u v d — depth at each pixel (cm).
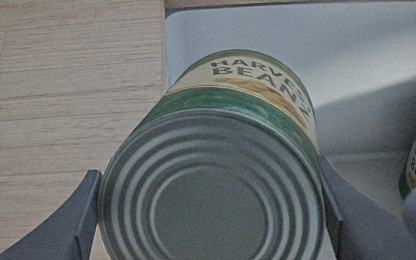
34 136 36.6
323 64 53.3
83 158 35.5
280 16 48.4
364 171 64.4
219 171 18.3
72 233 16.8
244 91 20.3
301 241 18.5
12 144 36.3
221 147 18.1
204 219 18.8
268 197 18.3
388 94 56.9
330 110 58.8
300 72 54.1
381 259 14.2
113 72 39.0
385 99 57.6
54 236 16.6
